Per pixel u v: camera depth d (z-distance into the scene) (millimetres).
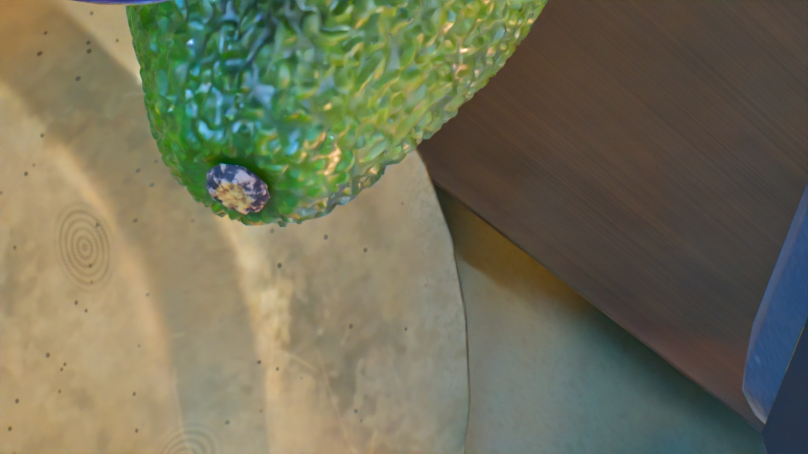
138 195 387
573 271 507
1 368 372
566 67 432
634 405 561
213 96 290
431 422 418
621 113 442
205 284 393
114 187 385
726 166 450
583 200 477
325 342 405
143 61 302
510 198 485
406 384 415
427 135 312
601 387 553
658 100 435
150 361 392
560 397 540
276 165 290
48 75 375
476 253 528
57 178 380
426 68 297
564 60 430
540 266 545
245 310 396
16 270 374
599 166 463
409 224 415
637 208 474
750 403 98
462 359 422
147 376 391
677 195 465
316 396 404
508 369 528
